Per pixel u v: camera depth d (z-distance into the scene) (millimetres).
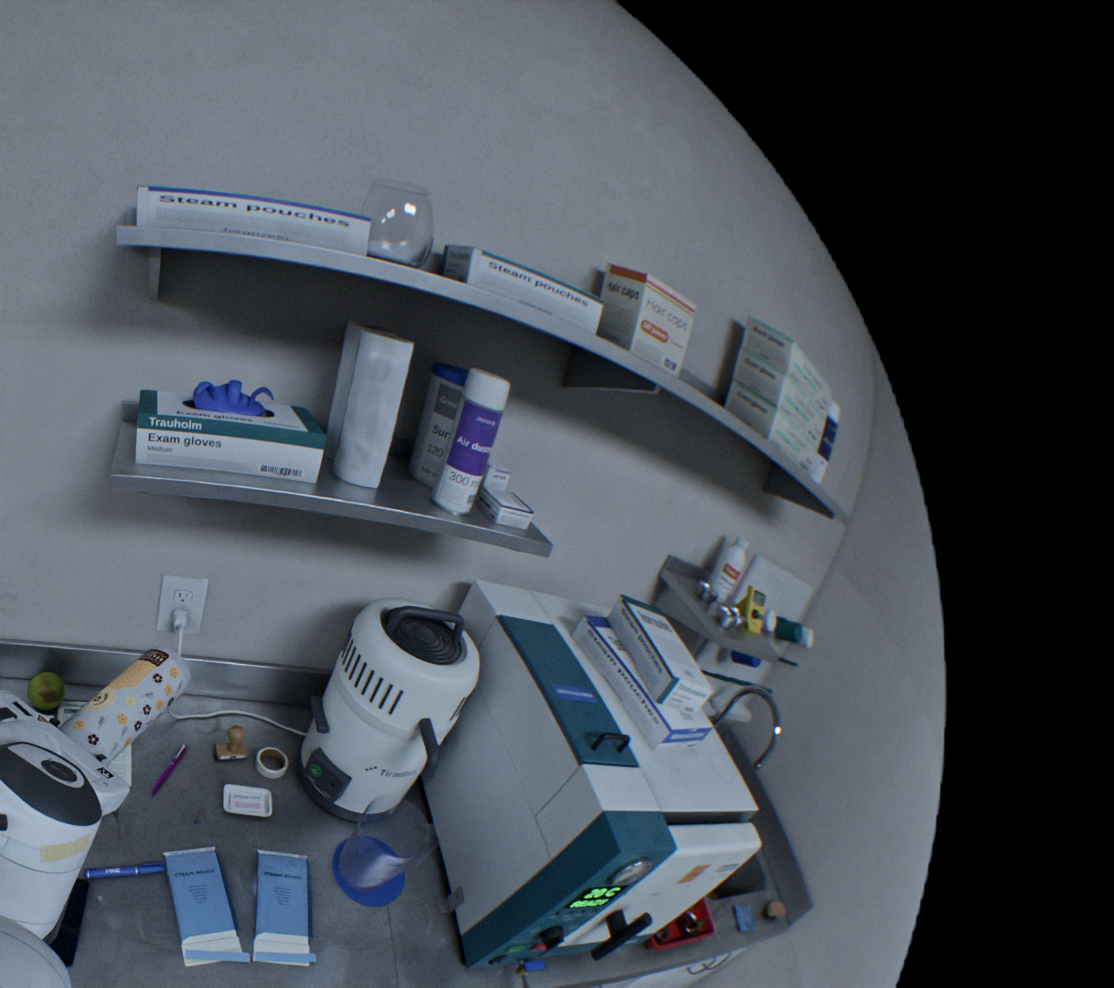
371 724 788
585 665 655
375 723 782
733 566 573
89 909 843
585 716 575
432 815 905
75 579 1036
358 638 784
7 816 422
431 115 374
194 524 915
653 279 330
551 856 556
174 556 967
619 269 380
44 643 1148
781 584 576
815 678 554
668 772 493
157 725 1116
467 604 841
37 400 804
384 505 604
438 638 758
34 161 542
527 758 644
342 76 374
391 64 336
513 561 817
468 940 709
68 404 802
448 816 848
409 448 726
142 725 742
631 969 622
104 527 949
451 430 557
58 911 461
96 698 745
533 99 283
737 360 358
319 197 512
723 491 550
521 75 262
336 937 779
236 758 1047
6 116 496
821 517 422
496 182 409
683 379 461
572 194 366
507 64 259
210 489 633
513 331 555
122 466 660
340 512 618
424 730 720
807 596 546
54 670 1186
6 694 686
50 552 1002
